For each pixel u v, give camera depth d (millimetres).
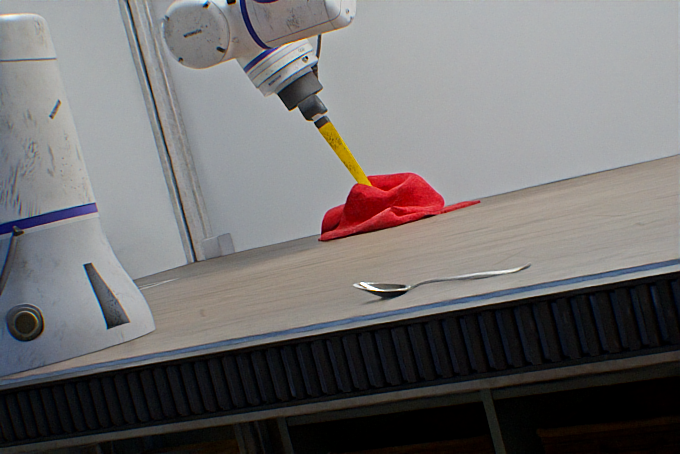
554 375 962
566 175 2374
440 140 2481
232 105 2689
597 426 2819
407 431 3422
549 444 2887
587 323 897
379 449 3107
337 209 2309
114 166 2656
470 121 2445
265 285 1592
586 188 1947
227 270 2134
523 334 925
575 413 3029
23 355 1249
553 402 3057
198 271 2335
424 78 2475
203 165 2749
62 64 2598
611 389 3153
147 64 2721
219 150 2724
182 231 2752
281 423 3187
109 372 1107
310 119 2269
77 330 1264
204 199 2763
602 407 3113
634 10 2264
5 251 1264
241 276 1885
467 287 1033
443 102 2465
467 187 2471
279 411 1084
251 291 1551
